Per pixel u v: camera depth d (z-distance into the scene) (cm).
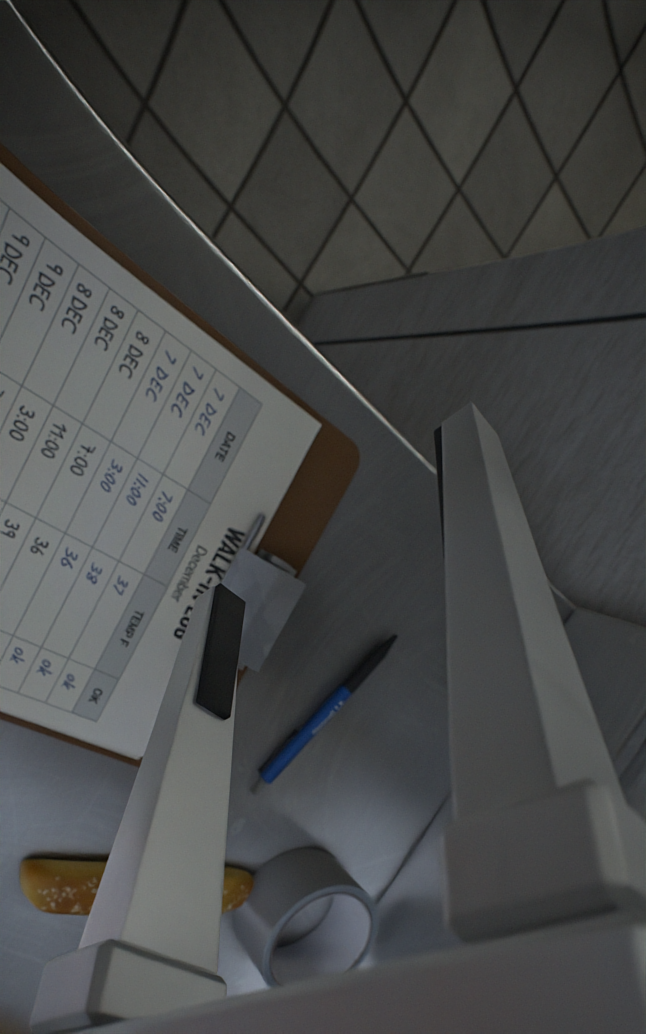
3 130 31.6
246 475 40.8
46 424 35.3
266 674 46.6
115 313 35.1
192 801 13.4
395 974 5.8
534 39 131.8
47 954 46.4
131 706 42.5
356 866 56.4
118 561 39.2
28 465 35.6
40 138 32.2
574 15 133.9
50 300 33.7
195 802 13.4
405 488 46.5
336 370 41.7
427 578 49.8
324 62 117.4
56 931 46.1
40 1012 11.3
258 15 111.9
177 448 38.5
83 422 36.0
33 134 32.1
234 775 48.2
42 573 37.6
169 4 107.0
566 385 72.6
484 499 10.7
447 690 54.3
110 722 42.2
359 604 48.0
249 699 46.6
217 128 113.2
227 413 39.1
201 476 39.6
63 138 32.5
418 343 96.1
